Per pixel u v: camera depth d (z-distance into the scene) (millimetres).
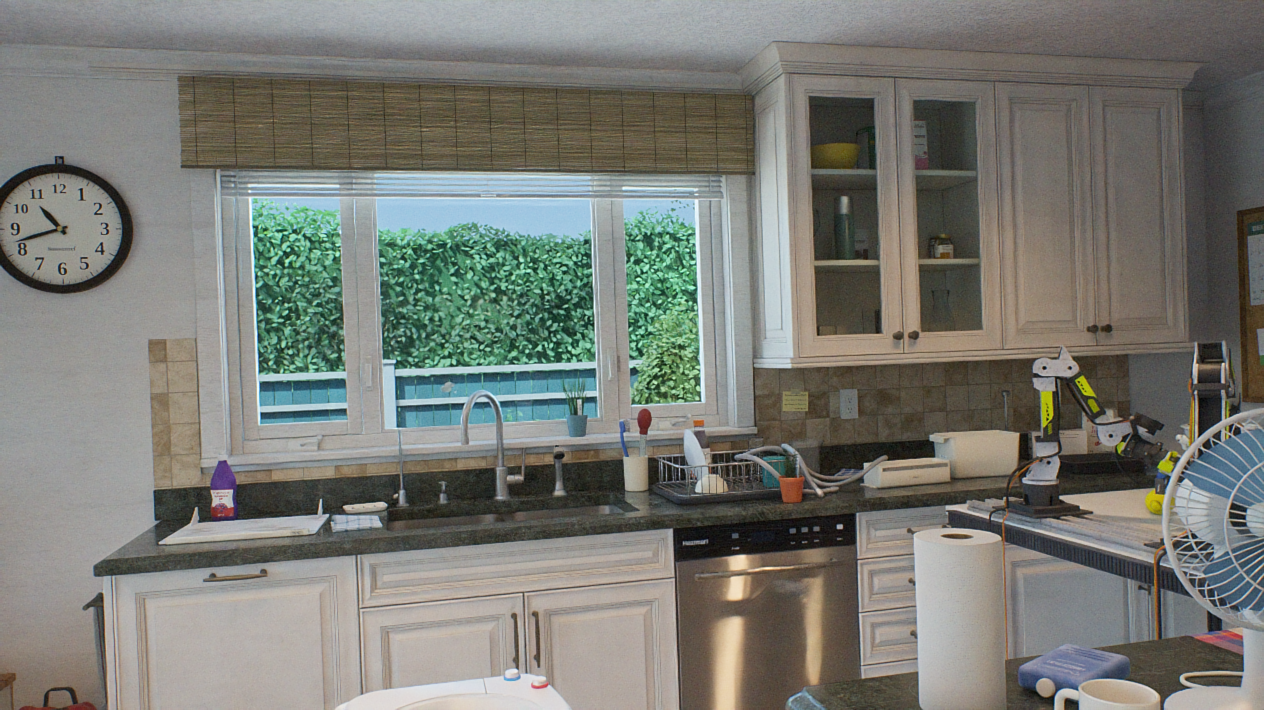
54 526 2965
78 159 2981
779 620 2893
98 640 2596
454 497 3247
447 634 2652
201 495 3049
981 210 3388
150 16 2705
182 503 3035
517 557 2705
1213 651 1429
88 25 2757
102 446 2998
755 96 3457
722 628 2847
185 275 3057
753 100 3483
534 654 2711
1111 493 3027
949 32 3099
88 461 2988
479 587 2670
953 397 3735
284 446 3190
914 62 3285
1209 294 4044
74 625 2979
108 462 3002
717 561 2843
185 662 2482
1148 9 2948
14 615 2938
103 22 2738
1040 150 3444
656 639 2801
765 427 3540
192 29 2821
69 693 2975
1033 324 3445
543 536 2683
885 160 3290
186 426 3048
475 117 3209
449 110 3190
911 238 3316
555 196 3347
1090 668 1283
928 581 1222
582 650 2743
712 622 2840
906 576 3005
